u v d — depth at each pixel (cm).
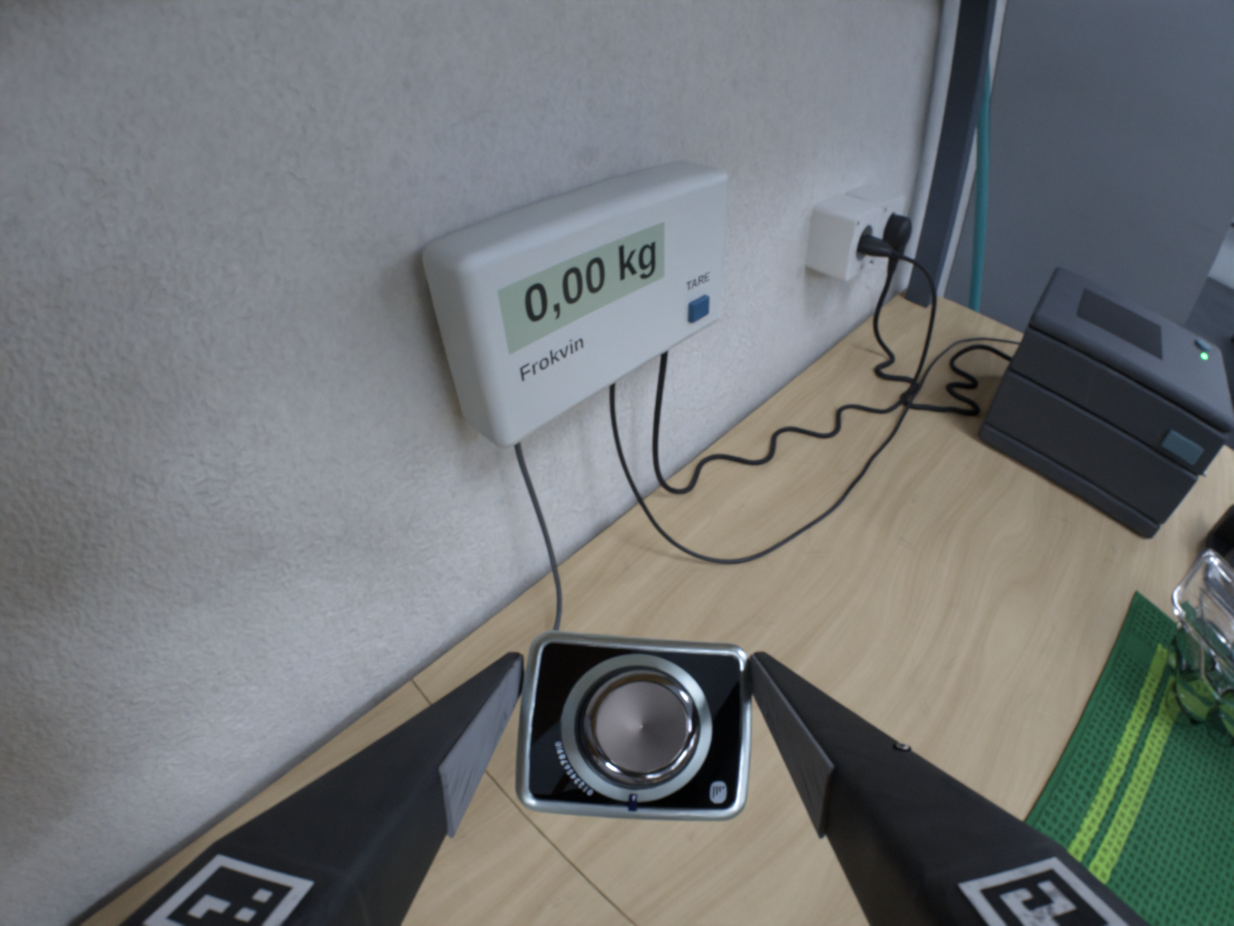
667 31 27.9
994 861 5.1
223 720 28.7
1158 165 61.9
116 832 24.3
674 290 32.5
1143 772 28.0
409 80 20.1
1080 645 36.8
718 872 28.9
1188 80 50.5
